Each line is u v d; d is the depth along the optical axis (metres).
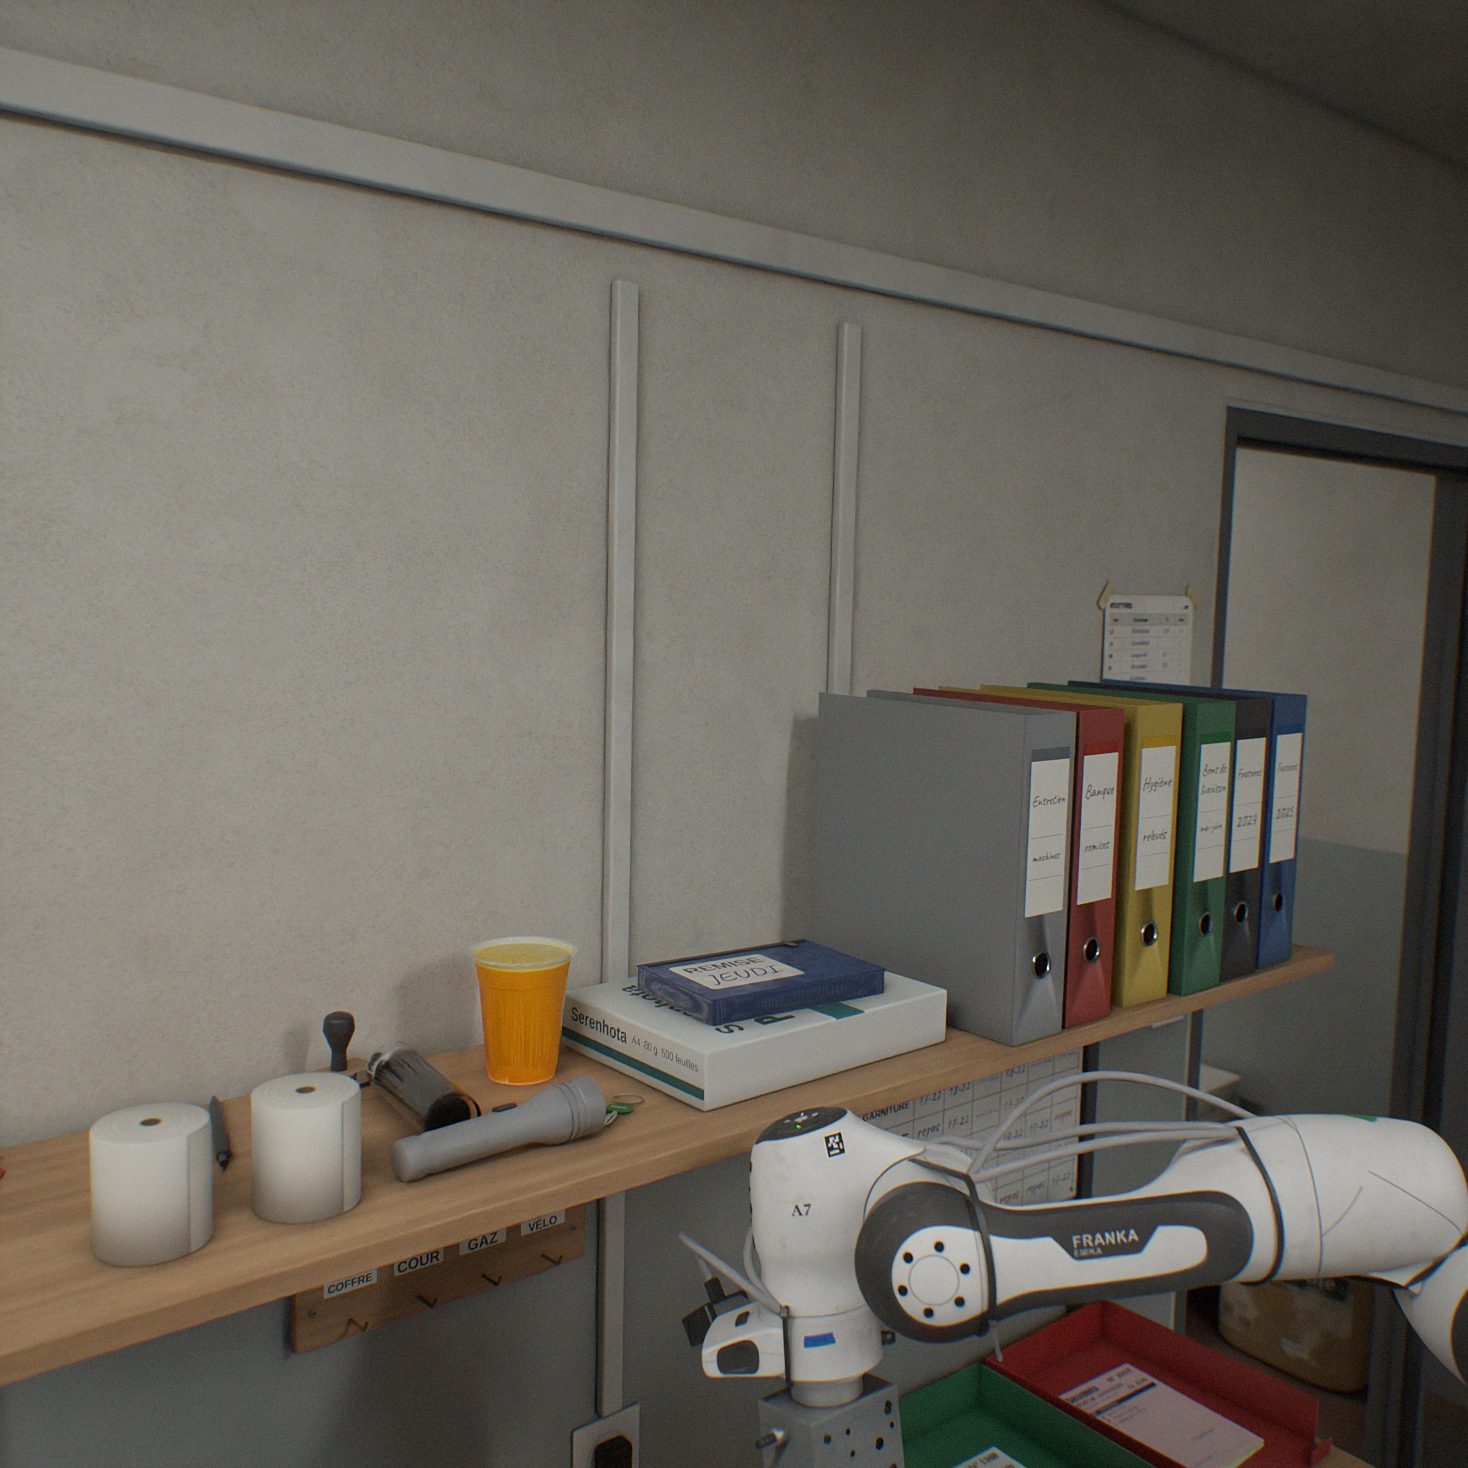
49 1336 0.805
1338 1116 1.002
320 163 1.147
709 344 1.438
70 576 1.072
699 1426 1.570
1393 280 2.320
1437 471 2.584
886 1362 1.763
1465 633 2.706
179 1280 0.871
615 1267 1.455
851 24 1.519
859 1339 1.006
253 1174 0.963
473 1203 0.987
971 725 1.367
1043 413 1.784
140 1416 1.167
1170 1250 0.921
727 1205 1.566
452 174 1.221
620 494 1.369
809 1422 0.993
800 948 1.397
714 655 1.480
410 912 1.282
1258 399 2.096
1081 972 1.415
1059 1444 1.718
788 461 1.520
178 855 1.144
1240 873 1.591
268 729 1.182
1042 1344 1.909
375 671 1.238
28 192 1.030
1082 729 1.378
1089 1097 1.957
